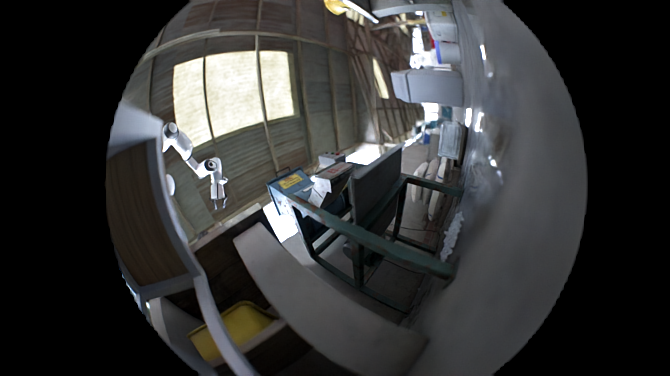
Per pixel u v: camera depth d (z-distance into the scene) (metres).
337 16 2.231
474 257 0.212
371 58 3.032
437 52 0.914
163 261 0.142
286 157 2.623
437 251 0.817
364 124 4.125
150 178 0.114
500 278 0.088
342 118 3.715
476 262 0.191
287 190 1.140
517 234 0.091
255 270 0.348
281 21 1.375
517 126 0.116
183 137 0.466
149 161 0.106
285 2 1.109
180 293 0.209
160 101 0.517
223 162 1.656
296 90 2.349
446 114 7.575
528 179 0.088
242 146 1.857
